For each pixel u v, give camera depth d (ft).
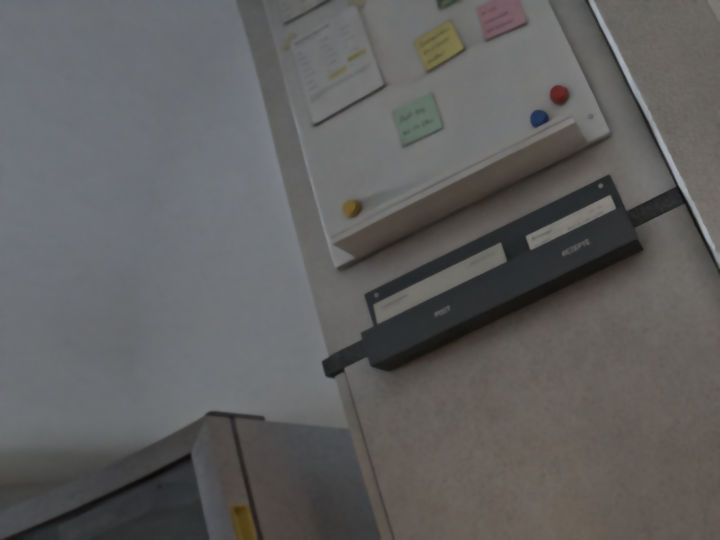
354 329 3.331
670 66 2.982
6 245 8.059
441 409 3.150
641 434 2.954
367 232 3.223
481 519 2.993
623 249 3.057
